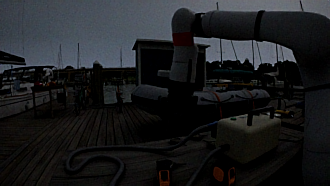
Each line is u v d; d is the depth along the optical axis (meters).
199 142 0.697
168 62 5.145
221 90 2.327
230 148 0.490
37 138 1.945
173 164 0.482
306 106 0.210
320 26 0.138
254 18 0.231
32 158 1.342
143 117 3.597
